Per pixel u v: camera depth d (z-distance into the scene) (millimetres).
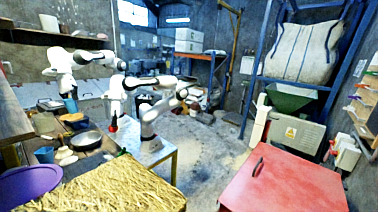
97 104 2377
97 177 517
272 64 2463
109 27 2796
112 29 2843
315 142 1609
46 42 2236
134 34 6988
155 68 8431
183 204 465
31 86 2102
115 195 460
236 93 4081
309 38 2163
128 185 492
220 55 3725
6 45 1985
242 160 2374
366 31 1879
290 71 2325
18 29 1871
